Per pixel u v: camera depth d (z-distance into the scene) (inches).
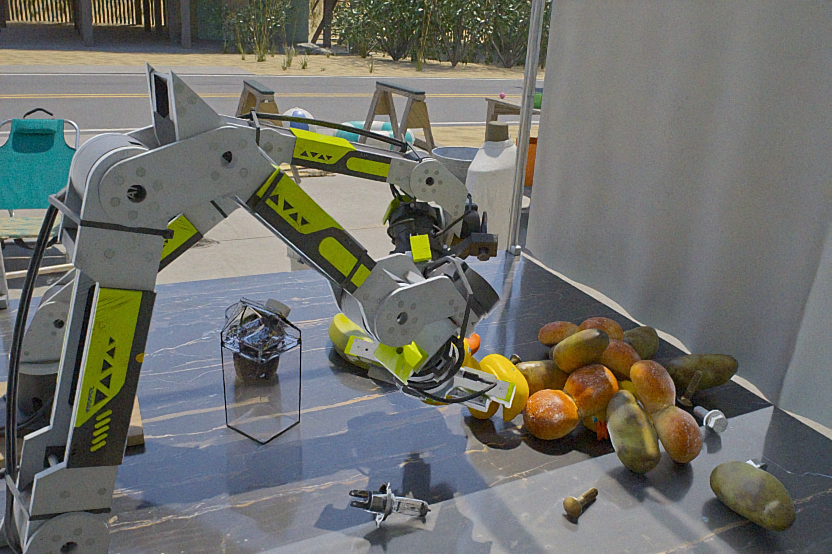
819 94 37.12
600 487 32.71
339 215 188.72
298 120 35.12
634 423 33.69
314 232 20.57
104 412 18.64
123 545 27.38
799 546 29.57
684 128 45.70
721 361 40.38
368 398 38.97
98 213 17.04
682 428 33.66
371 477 32.43
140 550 27.19
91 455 18.84
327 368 41.88
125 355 18.42
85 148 17.94
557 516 30.63
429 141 236.19
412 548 28.28
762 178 40.67
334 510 30.14
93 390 18.22
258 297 51.19
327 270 21.28
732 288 43.28
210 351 42.97
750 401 41.11
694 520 30.85
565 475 33.43
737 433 37.75
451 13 684.73
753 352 42.85
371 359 29.66
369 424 36.55
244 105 228.90
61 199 18.65
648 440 33.39
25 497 19.92
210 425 35.55
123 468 31.86
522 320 50.19
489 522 30.02
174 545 27.58
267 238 167.02
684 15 44.61
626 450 33.33
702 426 38.23
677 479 33.61
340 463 33.28
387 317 23.21
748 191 41.43
